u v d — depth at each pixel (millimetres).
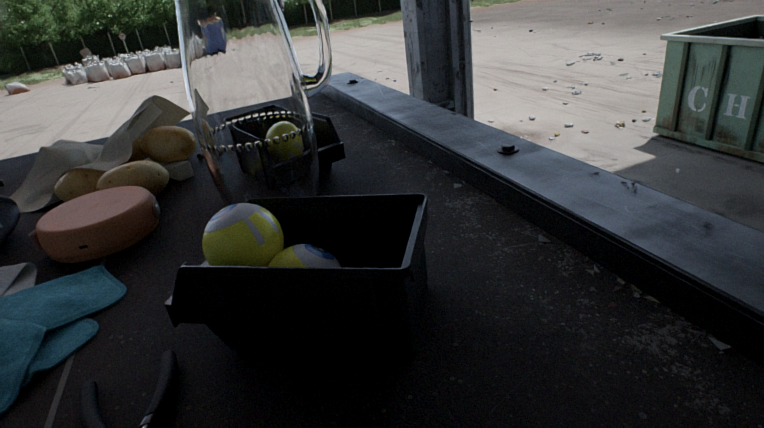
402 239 373
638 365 281
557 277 370
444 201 521
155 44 44712
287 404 291
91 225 488
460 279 385
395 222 367
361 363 314
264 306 311
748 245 317
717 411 246
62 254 492
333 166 671
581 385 274
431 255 424
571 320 324
